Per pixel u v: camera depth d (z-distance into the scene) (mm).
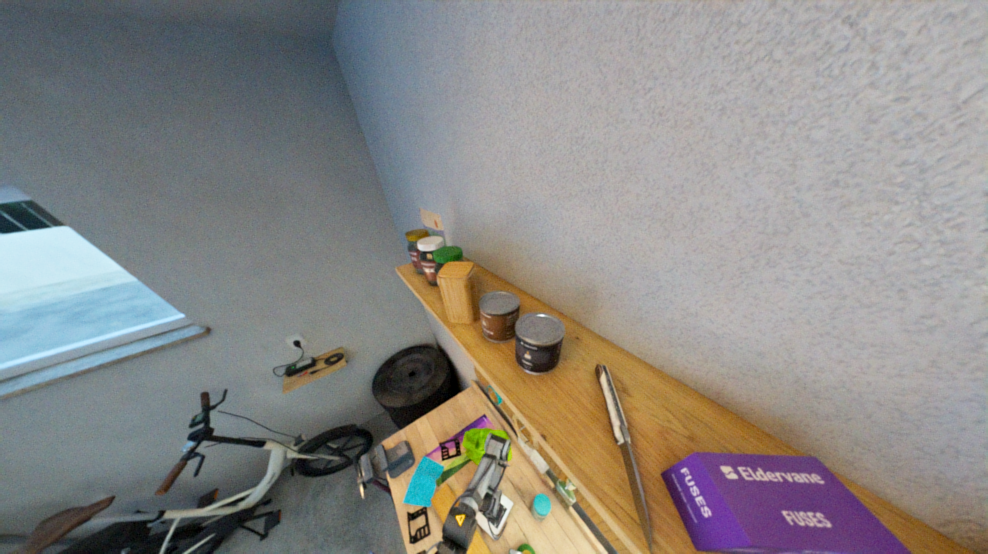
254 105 919
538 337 311
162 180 884
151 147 835
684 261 257
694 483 190
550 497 946
